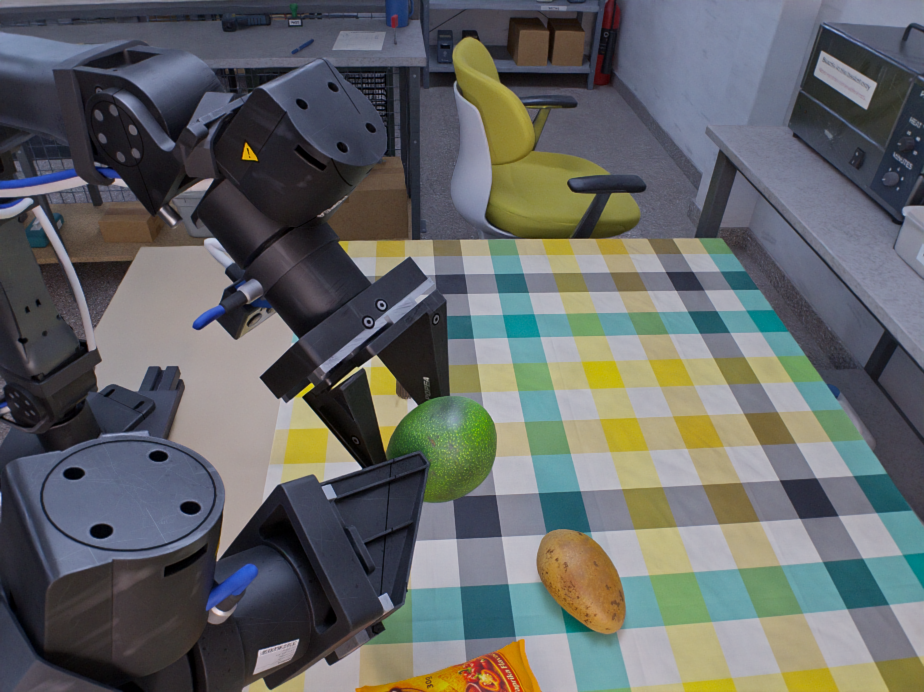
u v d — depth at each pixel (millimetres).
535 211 1837
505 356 952
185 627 221
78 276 2494
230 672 259
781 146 1403
